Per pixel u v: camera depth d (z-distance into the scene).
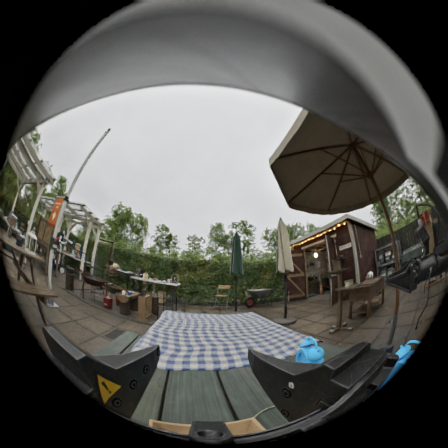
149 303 2.393
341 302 1.435
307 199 1.942
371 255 2.974
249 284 4.950
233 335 0.553
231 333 0.581
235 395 0.132
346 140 1.167
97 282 1.984
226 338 0.515
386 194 1.366
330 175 1.626
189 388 0.146
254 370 0.055
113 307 1.935
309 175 1.585
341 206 2.013
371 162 1.246
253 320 0.804
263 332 0.573
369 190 1.611
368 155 1.206
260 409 0.072
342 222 3.439
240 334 0.566
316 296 4.381
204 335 0.535
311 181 1.719
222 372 0.240
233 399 0.116
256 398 0.115
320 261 5.743
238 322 0.772
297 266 4.813
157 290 4.072
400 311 0.569
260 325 0.690
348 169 1.518
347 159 1.412
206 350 0.382
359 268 2.624
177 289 4.221
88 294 1.921
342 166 1.512
